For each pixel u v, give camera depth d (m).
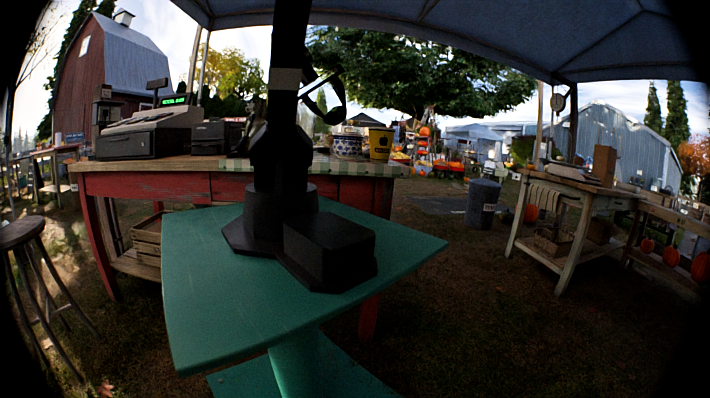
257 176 0.350
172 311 0.164
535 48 1.998
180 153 0.750
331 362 0.743
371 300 0.816
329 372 0.693
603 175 1.018
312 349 0.430
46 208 1.199
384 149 0.713
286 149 0.338
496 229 2.333
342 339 0.881
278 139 0.321
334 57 10.257
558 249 1.196
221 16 1.732
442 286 1.306
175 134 0.697
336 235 0.271
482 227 2.283
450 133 15.271
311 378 0.448
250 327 0.175
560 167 1.162
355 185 0.716
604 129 7.148
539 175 1.320
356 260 0.264
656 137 3.912
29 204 1.040
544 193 1.201
